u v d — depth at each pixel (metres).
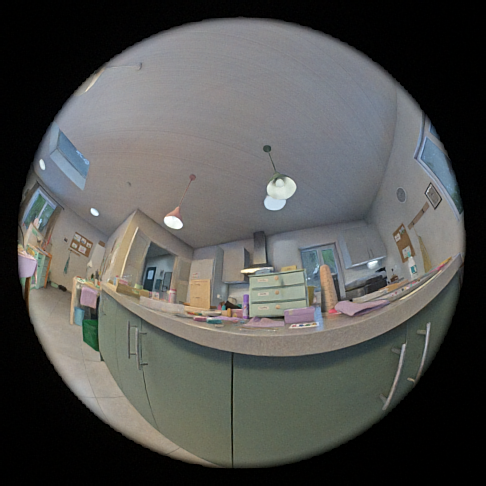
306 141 1.076
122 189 1.570
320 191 1.737
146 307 0.321
